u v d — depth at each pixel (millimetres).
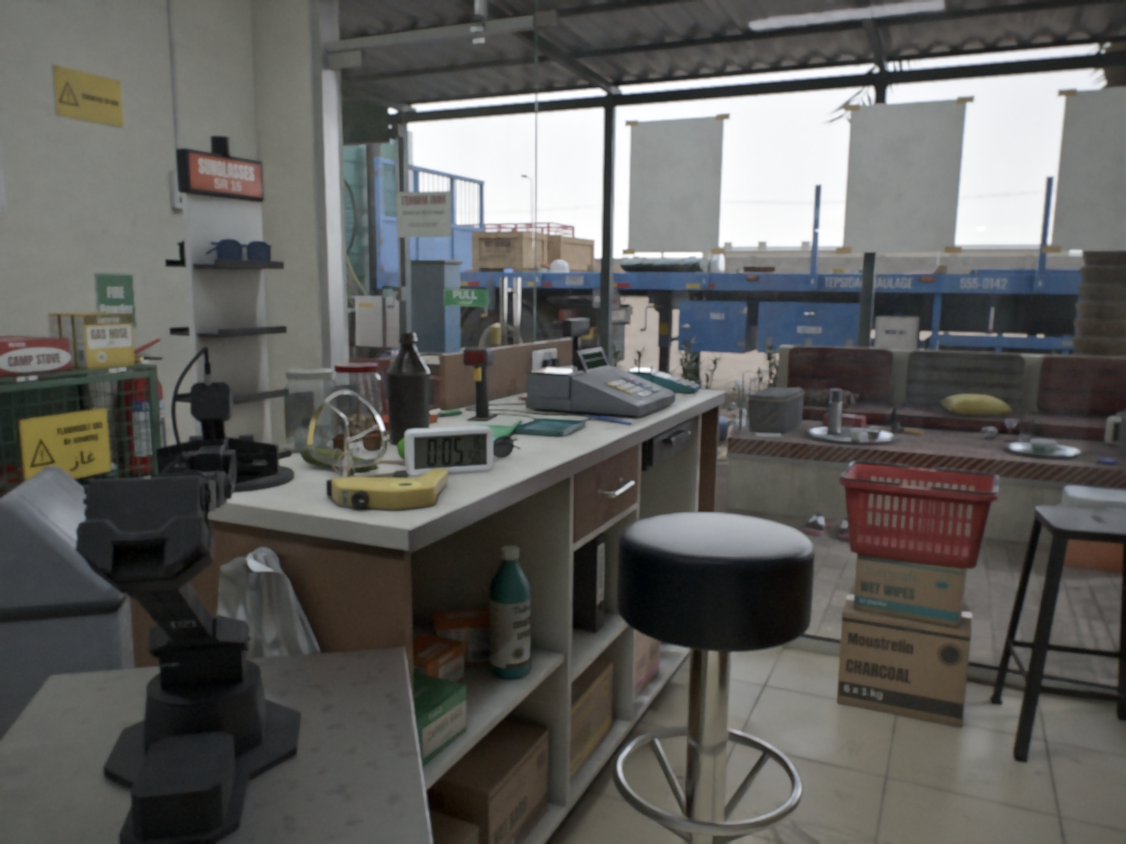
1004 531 4484
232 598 1442
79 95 2994
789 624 1553
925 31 5369
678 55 6010
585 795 2216
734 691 2791
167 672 984
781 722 2596
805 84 6042
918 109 2727
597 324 9410
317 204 3686
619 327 11606
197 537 738
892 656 2623
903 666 2613
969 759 2403
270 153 3732
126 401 3135
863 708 2684
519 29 3239
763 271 8622
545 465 1747
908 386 5731
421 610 2086
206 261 1479
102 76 3071
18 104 2810
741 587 1505
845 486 2623
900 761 2389
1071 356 5328
